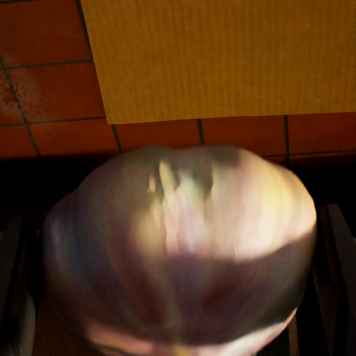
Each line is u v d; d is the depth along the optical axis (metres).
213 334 0.192
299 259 0.195
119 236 0.184
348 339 0.183
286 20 1.507
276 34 1.533
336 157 1.819
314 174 1.865
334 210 0.206
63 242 0.195
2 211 1.833
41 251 0.201
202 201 0.185
